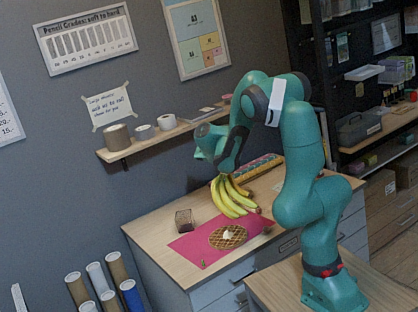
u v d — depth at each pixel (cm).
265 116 115.5
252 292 146.7
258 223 191.5
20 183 192.0
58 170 199.8
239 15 232.3
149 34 208.3
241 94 118.4
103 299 199.6
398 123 259.0
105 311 213.1
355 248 212.1
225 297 173.6
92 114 202.2
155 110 218.9
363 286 134.5
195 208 219.3
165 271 174.7
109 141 196.1
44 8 181.1
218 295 171.4
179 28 215.1
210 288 168.4
